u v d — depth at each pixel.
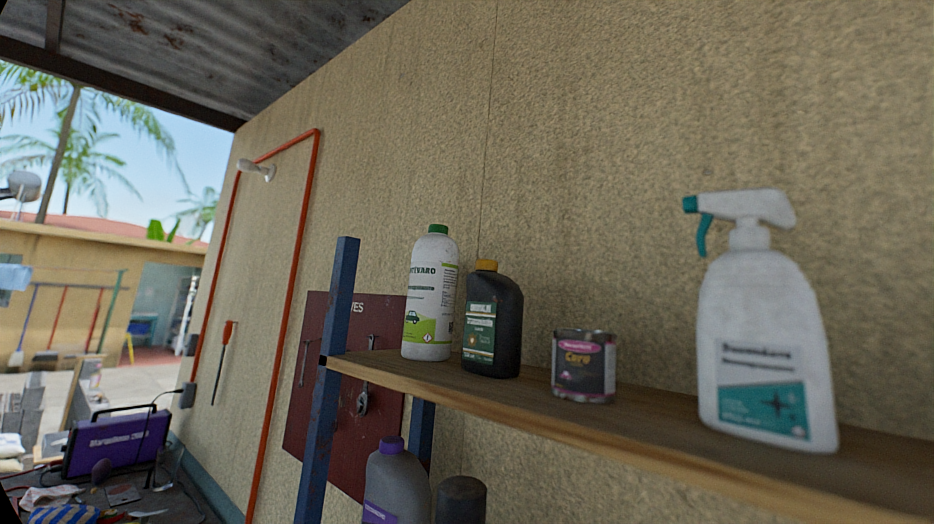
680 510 0.469
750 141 0.499
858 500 0.207
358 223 1.101
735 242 0.343
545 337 0.637
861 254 0.410
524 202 0.723
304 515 0.529
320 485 0.549
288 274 1.345
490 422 0.673
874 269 0.402
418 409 0.718
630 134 0.610
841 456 0.278
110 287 6.853
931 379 0.363
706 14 0.569
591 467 0.547
